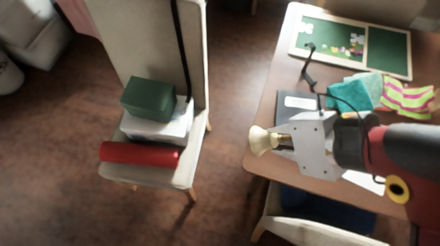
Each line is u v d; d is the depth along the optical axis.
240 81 2.004
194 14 0.884
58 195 1.608
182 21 0.911
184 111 1.169
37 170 1.679
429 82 1.083
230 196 1.609
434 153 0.316
